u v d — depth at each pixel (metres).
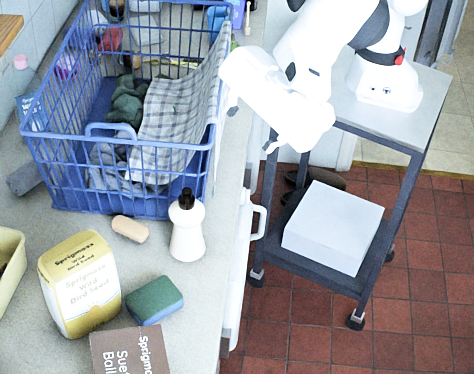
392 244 2.292
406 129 1.558
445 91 1.688
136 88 1.542
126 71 1.641
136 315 1.089
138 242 1.243
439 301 2.258
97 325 1.090
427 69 1.759
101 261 0.987
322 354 2.087
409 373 2.041
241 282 1.558
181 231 1.158
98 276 1.002
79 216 1.281
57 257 0.966
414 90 1.610
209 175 1.385
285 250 2.122
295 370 2.040
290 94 0.959
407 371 2.047
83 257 0.971
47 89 1.574
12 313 1.104
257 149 1.994
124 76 1.507
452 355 2.094
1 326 1.082
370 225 2.086
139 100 1.451
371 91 1.625
